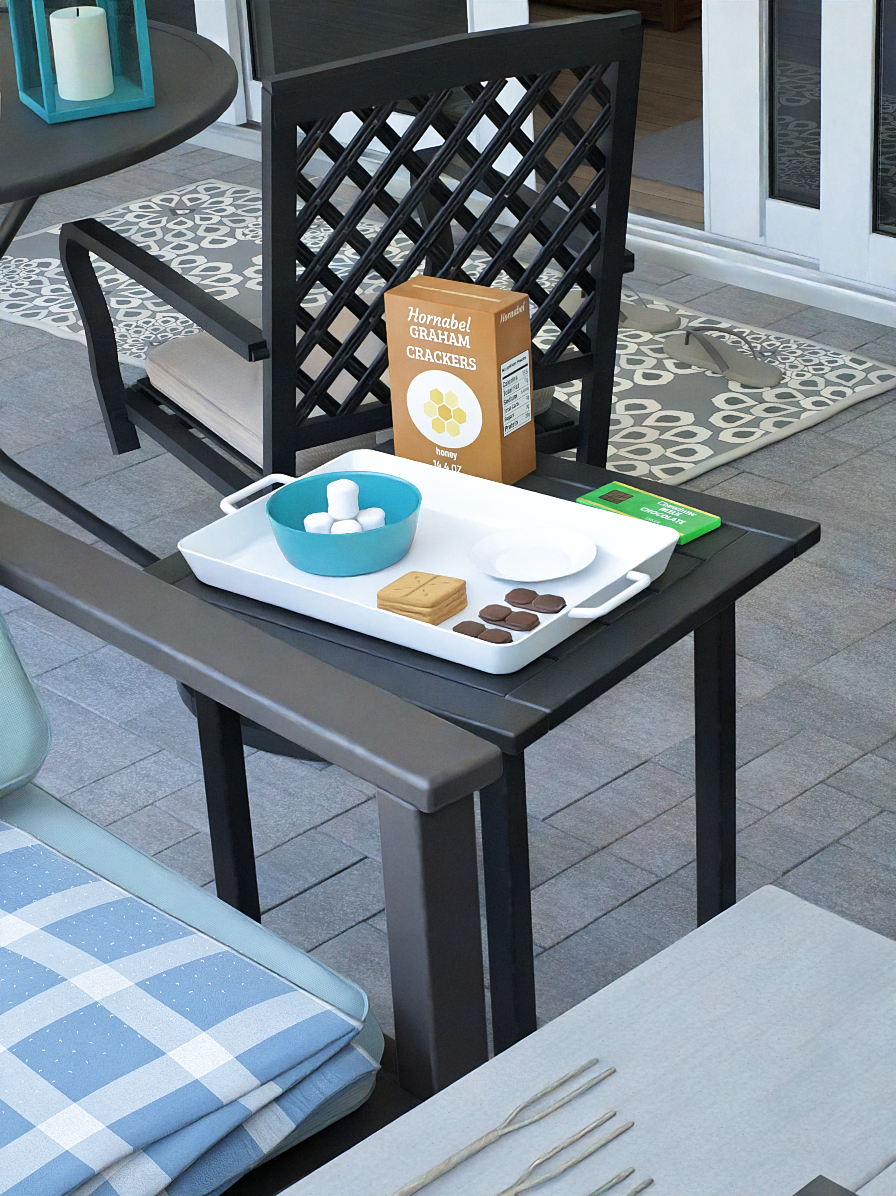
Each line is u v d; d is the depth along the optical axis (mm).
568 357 3016
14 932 2019
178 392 3166
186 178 5369
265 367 2806
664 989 1547
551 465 2595
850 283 4510
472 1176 1397
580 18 2767
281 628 2291
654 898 2765
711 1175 1386
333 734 1925
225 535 2422
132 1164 1786
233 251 4878
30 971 1960
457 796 1873
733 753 2531
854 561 3500
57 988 1936
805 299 4464
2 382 4321
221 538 2418
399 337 2543
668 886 2785
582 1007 1535
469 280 2877
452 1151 1417
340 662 2224
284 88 2608
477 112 2752
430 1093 1998
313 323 2799
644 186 5133
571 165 2857
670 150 5339
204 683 2040
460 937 1955
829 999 1528
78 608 2160
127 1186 1774
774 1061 1476
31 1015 1906
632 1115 1438
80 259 3209
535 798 2971
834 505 3674
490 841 2248
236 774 2466
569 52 2759
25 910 2045
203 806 2995
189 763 3091
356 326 2831
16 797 2258
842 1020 1508
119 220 5096
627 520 2373
